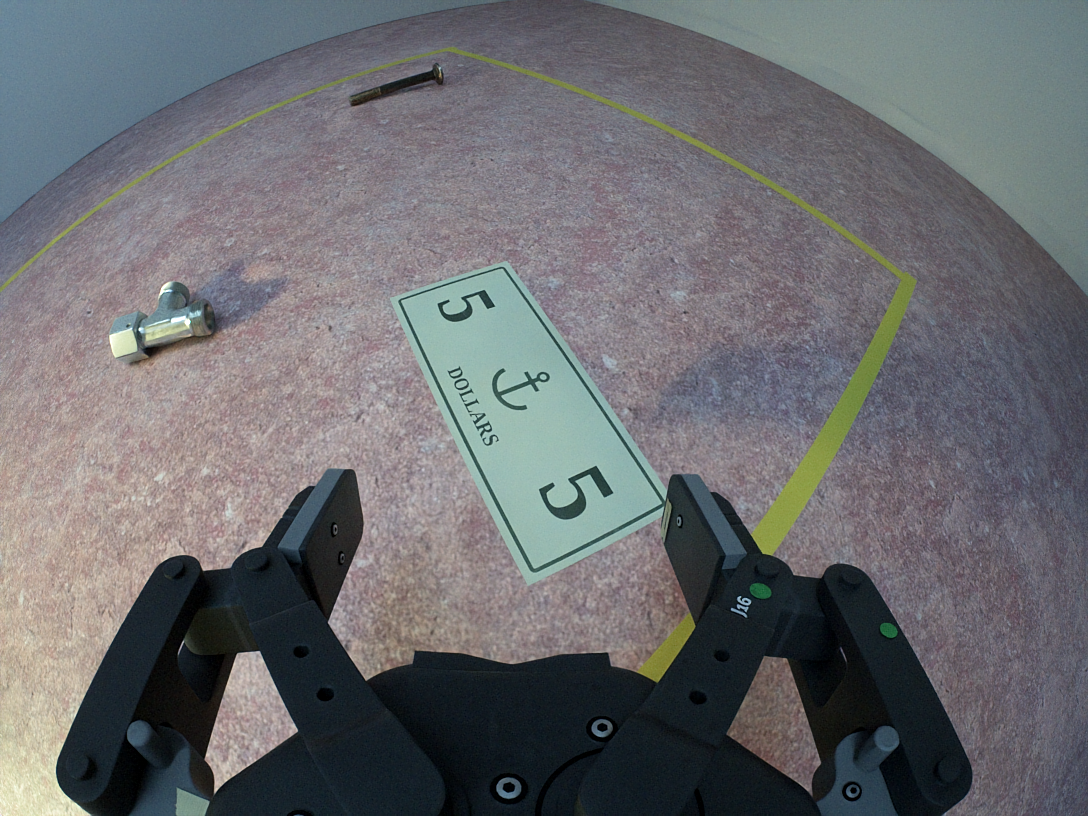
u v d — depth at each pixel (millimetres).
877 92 524
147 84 396
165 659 57
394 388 208
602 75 450
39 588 132
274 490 177
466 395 207
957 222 380
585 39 548
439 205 284
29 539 143
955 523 184
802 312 254
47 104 285
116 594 142
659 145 353
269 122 369
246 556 83
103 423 185
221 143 349
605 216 287
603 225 281
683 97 433
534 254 261
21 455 166
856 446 206
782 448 203
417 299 236
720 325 241
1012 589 162
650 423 206
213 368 208
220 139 355
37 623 123
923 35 396
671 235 281
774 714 140
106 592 141
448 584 164
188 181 311
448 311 233
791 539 179
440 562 168
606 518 181
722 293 256
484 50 489
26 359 203
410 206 283
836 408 218
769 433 207
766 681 148
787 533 181
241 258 253
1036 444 217
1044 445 217
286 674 54
